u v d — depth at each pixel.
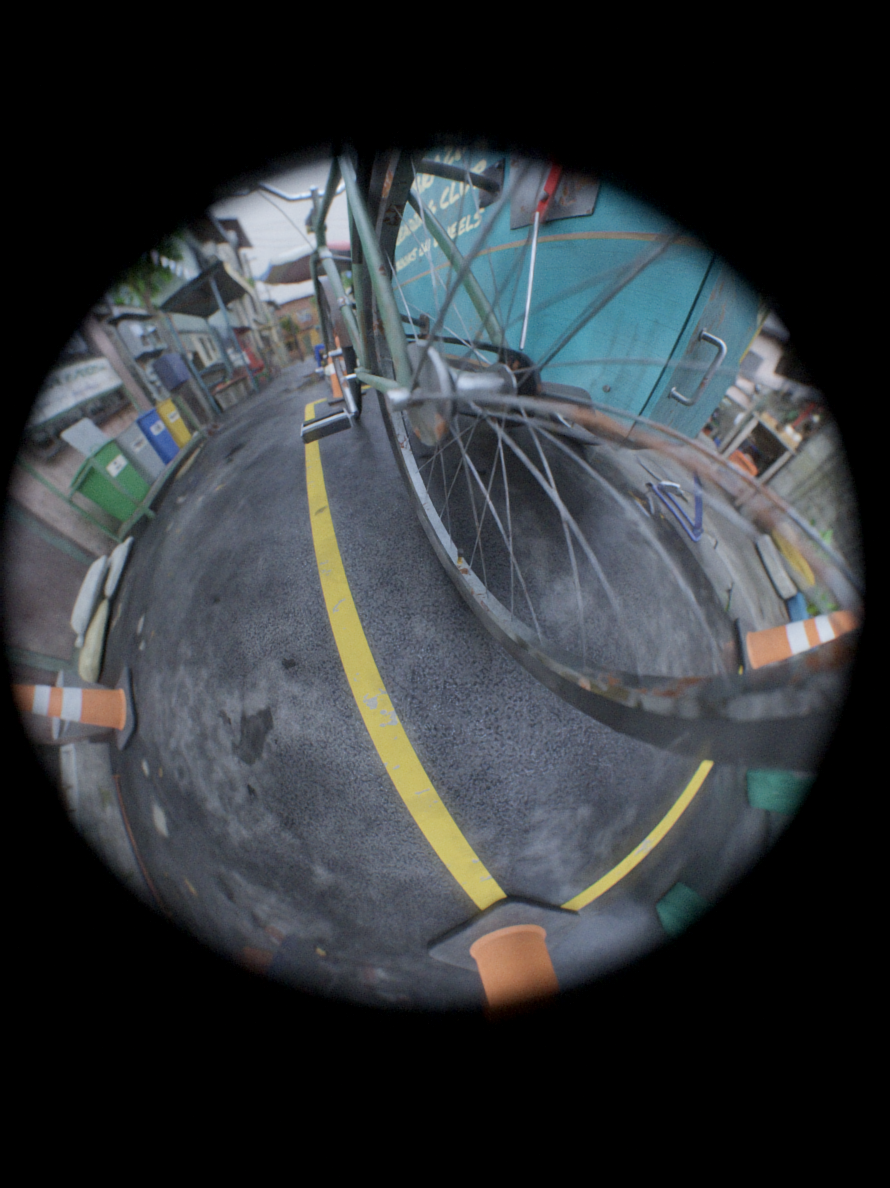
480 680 0.336
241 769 0.234
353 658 0.356
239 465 0.751
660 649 0.324
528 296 0.094
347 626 0.384
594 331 0.117
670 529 0.497
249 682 0.325
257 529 0.517
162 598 0.416
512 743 0.282
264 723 0.289
